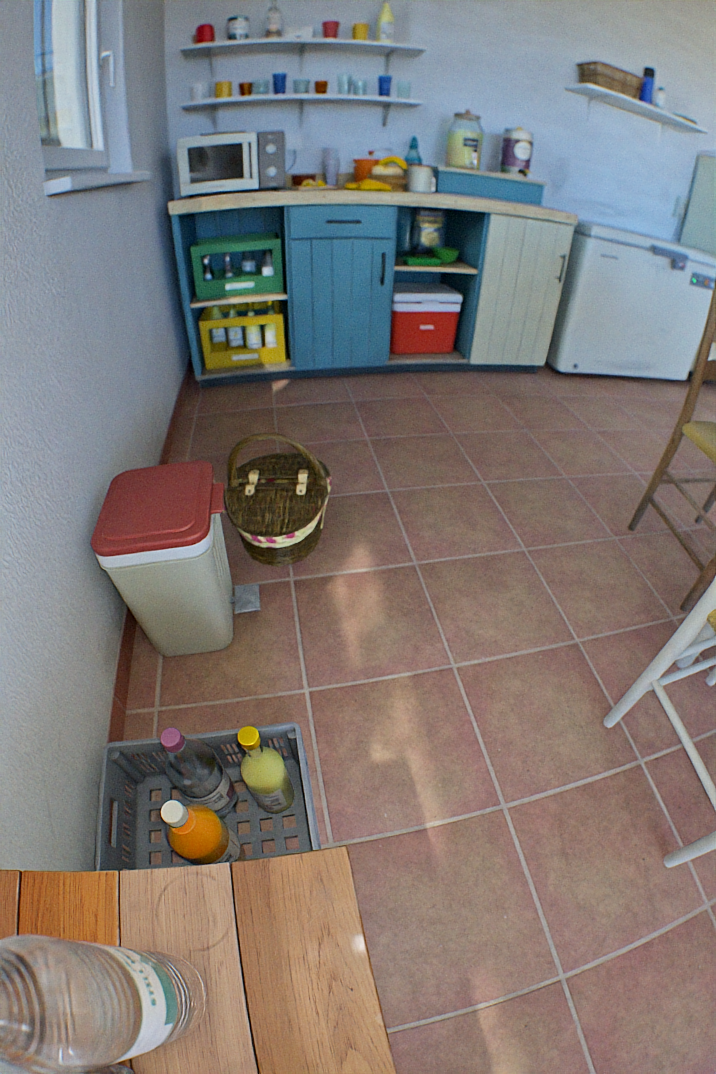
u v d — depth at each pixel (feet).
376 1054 0.972
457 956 2.260
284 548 4.211
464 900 2.501
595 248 6.374
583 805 2.927
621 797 2.955
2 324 1.904
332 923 1.256
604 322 7.391
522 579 4.443
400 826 2.834
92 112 3.071
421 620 4.050
